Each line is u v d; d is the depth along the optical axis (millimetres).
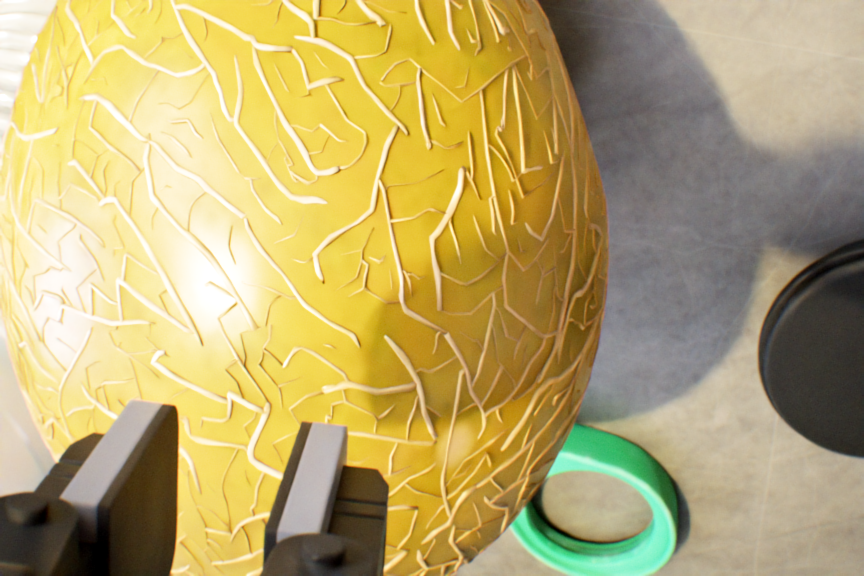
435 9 249
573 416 278
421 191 233
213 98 234
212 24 240
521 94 253
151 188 234
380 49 239
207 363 231
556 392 259
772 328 357
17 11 364
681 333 390
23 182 261
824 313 347
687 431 416
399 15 245
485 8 258
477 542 266
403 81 238
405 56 240
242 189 229
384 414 233
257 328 228
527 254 245
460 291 235
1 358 306
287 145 230
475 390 240
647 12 325
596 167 278
